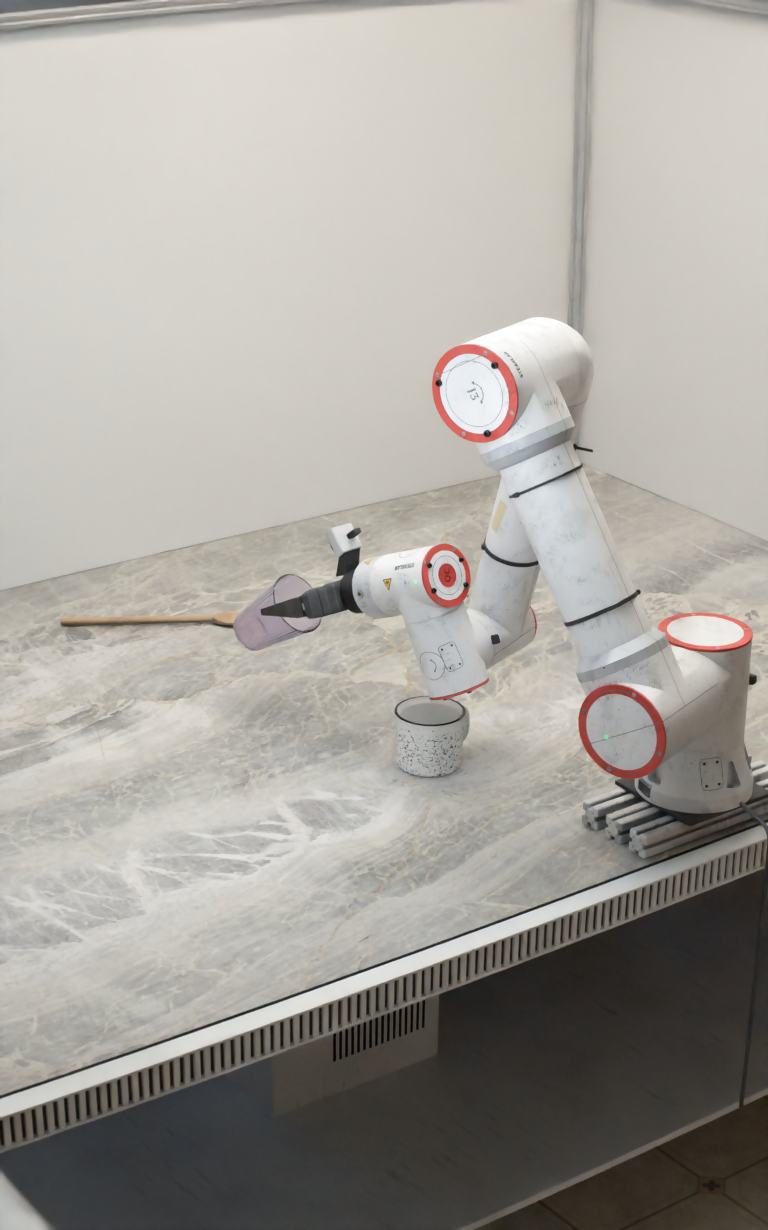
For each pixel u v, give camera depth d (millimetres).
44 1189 2848
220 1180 2877
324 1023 2418
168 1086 2315
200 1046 2325
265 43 3438
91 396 3467
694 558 3644
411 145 3666
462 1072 3119
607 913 2632
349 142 3593
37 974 2445
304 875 2663
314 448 3754
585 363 2650
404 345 3795
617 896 2631
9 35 3179
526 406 2560
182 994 2414
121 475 3548
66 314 3393
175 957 2485
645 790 2769
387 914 2580
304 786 2879
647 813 2751
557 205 3891
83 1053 2302
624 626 2592
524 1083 3094
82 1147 2937
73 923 2550
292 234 3588
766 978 3350
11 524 3457
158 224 3436
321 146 3564
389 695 3139
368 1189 2864
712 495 3810
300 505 3776
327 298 3669
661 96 3684
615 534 3742
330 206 3613
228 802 2835
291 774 2910
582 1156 2932
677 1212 3177
